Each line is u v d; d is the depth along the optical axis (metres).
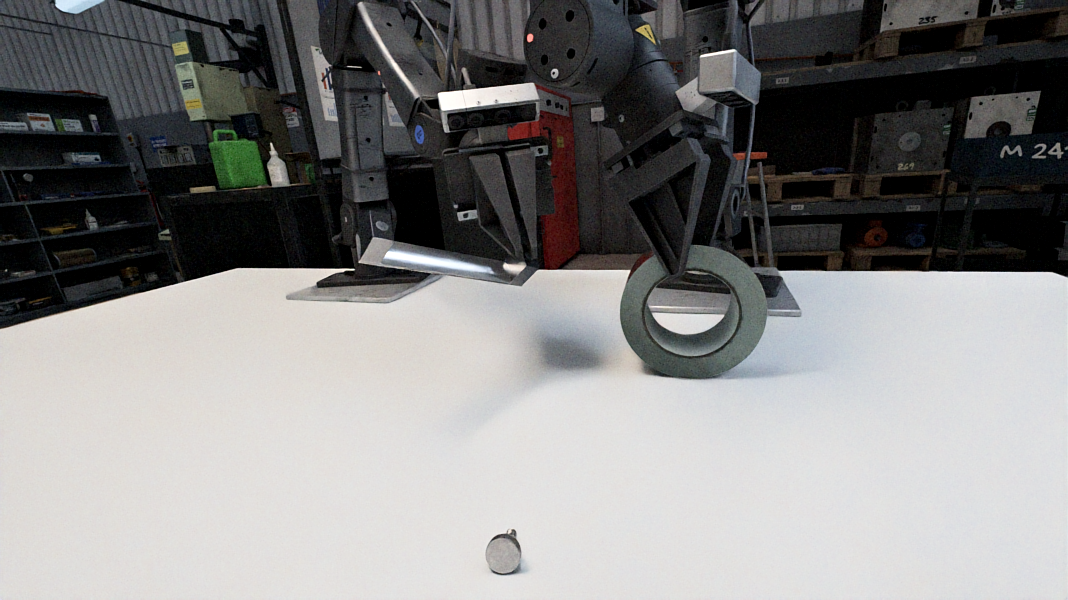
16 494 0.315
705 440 0.316
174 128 5.737
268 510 0.281
